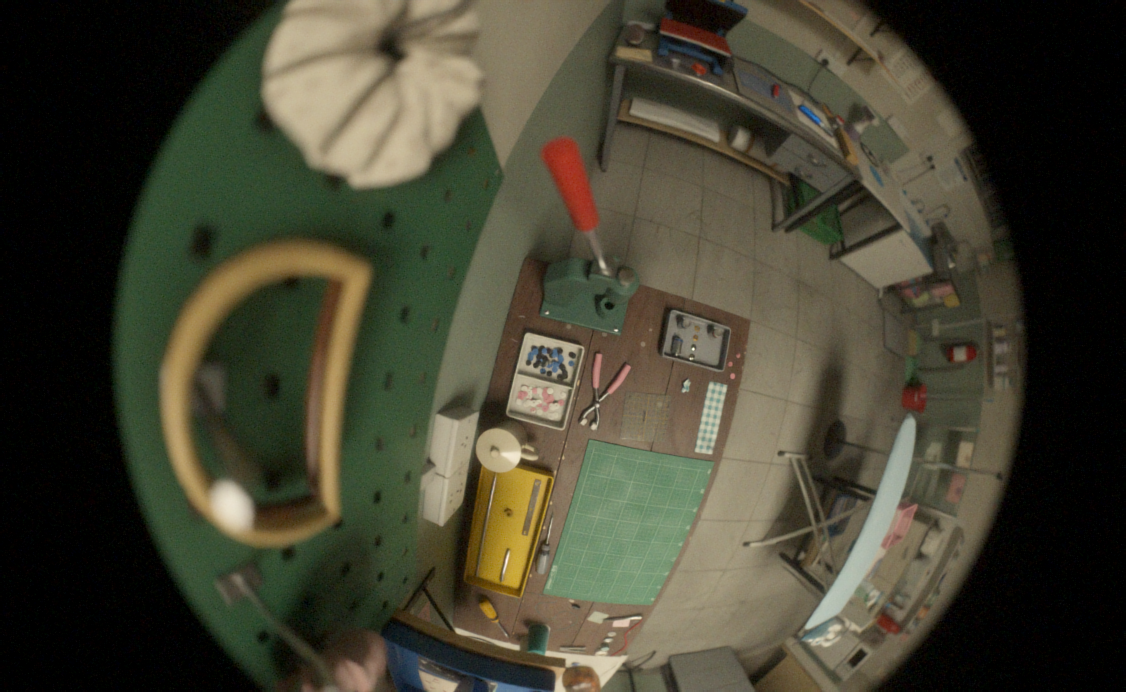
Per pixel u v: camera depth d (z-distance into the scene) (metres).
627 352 0.552
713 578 1.250
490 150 0.212
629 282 0.336
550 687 0.141
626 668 1.087
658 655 1.191
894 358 1.330
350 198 0.093
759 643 1.156
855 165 0.594
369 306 0.135
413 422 0.216
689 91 1.044
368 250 0.120
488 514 0.519
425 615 0.319
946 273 0.555
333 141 0.054
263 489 0.061
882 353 1.336
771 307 1.364
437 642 0.167
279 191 0.052
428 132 0.087
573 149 0.140
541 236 0.675
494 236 0.376
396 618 0.174
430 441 0.323
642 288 0.561
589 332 0.556
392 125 0.068
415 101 0.066
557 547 0.522
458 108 0.094
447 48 0.063
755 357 1.346
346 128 0.053
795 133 0.651
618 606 0.509
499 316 0.514
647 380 0.548
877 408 1.305
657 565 0.515
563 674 0.494
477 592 0.514
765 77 0.620
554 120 0.445
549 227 0.740
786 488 1.287
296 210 0.065
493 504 0.529
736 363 0.549
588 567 0.517
